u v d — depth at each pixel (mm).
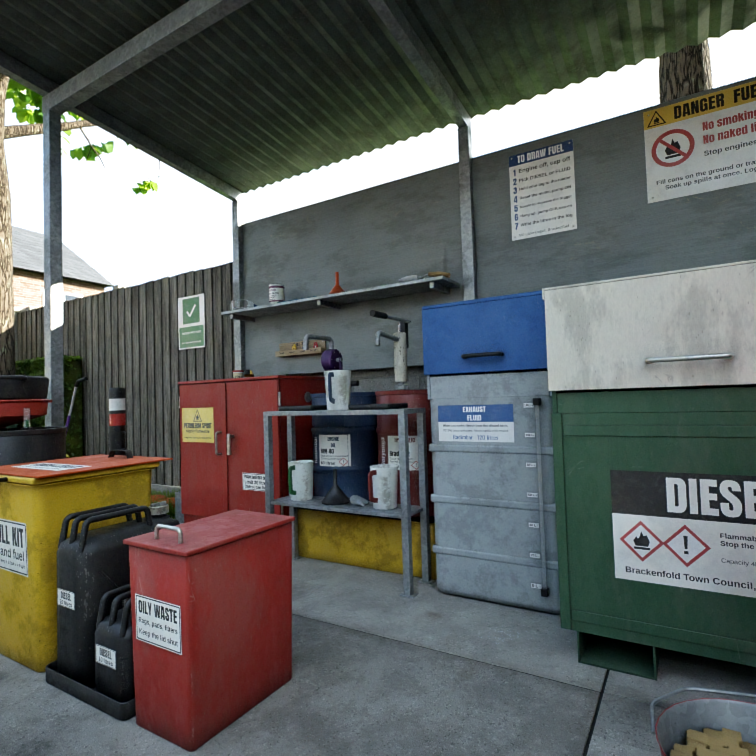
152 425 4065
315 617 1825
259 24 2088
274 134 2827
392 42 2170
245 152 3026
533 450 1807
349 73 2353
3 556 1599
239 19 2074
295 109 2616
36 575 1498
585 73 2319
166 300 3997
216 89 2480
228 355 3624
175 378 3926
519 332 1830
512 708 1262
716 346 1290
